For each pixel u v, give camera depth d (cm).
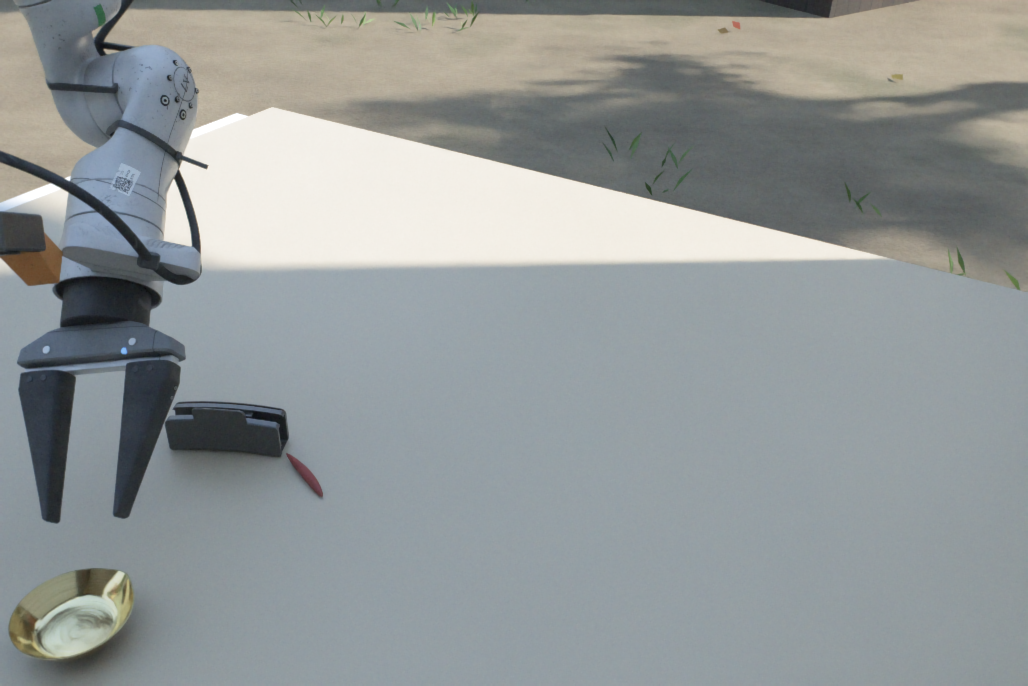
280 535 70.3
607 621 64.5
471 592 66.3
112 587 63.3
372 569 67.8
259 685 59.1
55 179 55.9
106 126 72.1
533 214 121.0
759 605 66.2
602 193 127.6
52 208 117.3
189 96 73.3
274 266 106.4
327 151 137.1
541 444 80.8
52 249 60.3
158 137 70.4
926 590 68.0
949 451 82.0
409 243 112.6
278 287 102.3
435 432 81.7
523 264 109.1
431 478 76.5
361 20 538.8
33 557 67.5
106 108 71.1
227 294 100.7
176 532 70.2
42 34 67.7
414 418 83.2
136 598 64.7
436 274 106.2
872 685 60.8
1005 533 73.4
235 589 65.7
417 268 107.3
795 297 104.7
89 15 67.2
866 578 68.8
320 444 79.7
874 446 82.2
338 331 95.1
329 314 97.9
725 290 105.5
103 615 62.4
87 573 63.5
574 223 119.1
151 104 70.1
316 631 62.8
